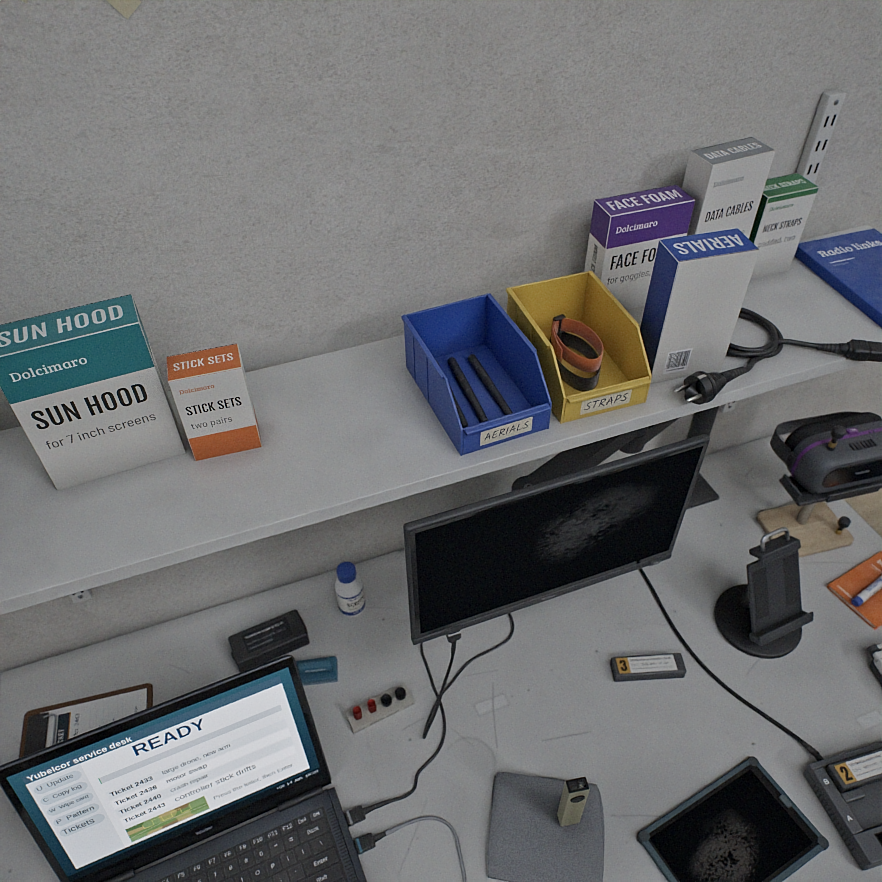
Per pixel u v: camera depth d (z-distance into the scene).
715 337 0.848
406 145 0.813
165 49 0.674
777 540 1.088
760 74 0.911
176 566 1.126
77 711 1.089
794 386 1.386
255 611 1.205
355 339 0.962
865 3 0.896
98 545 0.725
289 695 0.914
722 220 0.930
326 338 0.945
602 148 0.902
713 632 1.166
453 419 0.785
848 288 0.978
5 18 0.619
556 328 0.893
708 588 1.222
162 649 1.161
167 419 0.771
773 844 0.945
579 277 0.906
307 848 0.943
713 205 0.907
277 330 0.912
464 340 0.909
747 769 1.010
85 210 0.741
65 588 0.701
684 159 0.955
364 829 0.975
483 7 0.746
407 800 0.999
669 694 1.097
